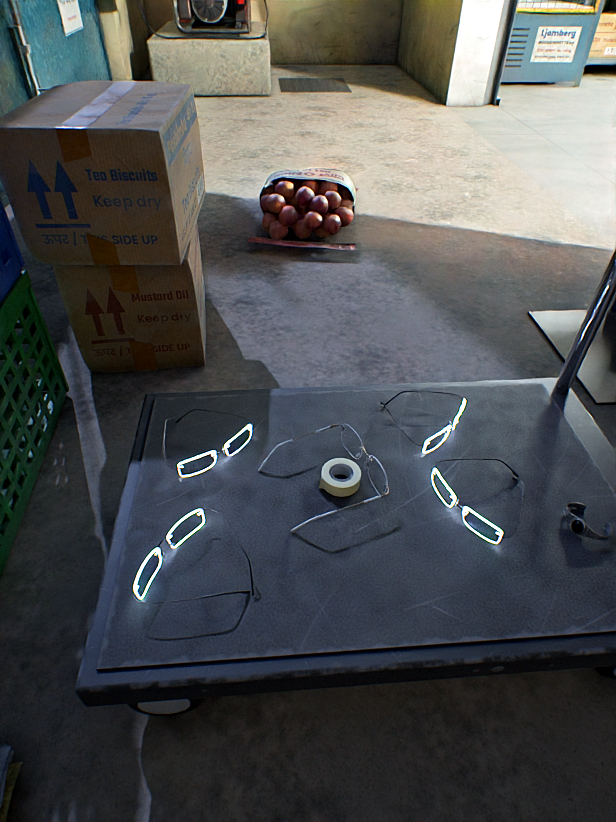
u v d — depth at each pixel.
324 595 0.614
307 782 0.618
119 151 0.876
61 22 2.414
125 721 0.663
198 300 1.145
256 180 2.189
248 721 0.665
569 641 0.580
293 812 0.596
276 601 0.607
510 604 0.609
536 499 0.725
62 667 0.711
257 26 3.730
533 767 0.633
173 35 3.302
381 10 4.131
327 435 0.814
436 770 0.629
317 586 0.622
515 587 0.625
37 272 1.555
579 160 2.464
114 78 3.199
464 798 0.608
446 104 3.258
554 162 2.435
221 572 0.634
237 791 0.610
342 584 0.624
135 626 0.582
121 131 0.857
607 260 1.672
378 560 0.650
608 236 1.813
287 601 0.607
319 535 0.676
